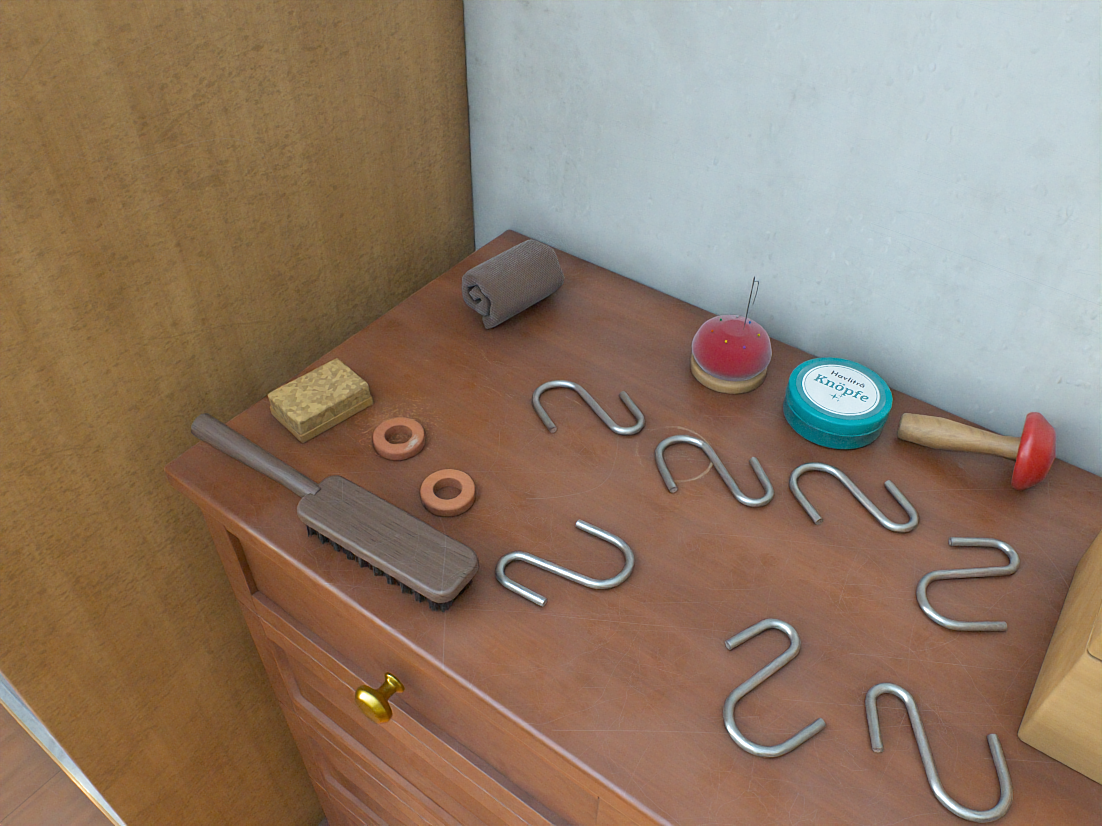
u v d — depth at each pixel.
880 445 0.715
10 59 0.519
